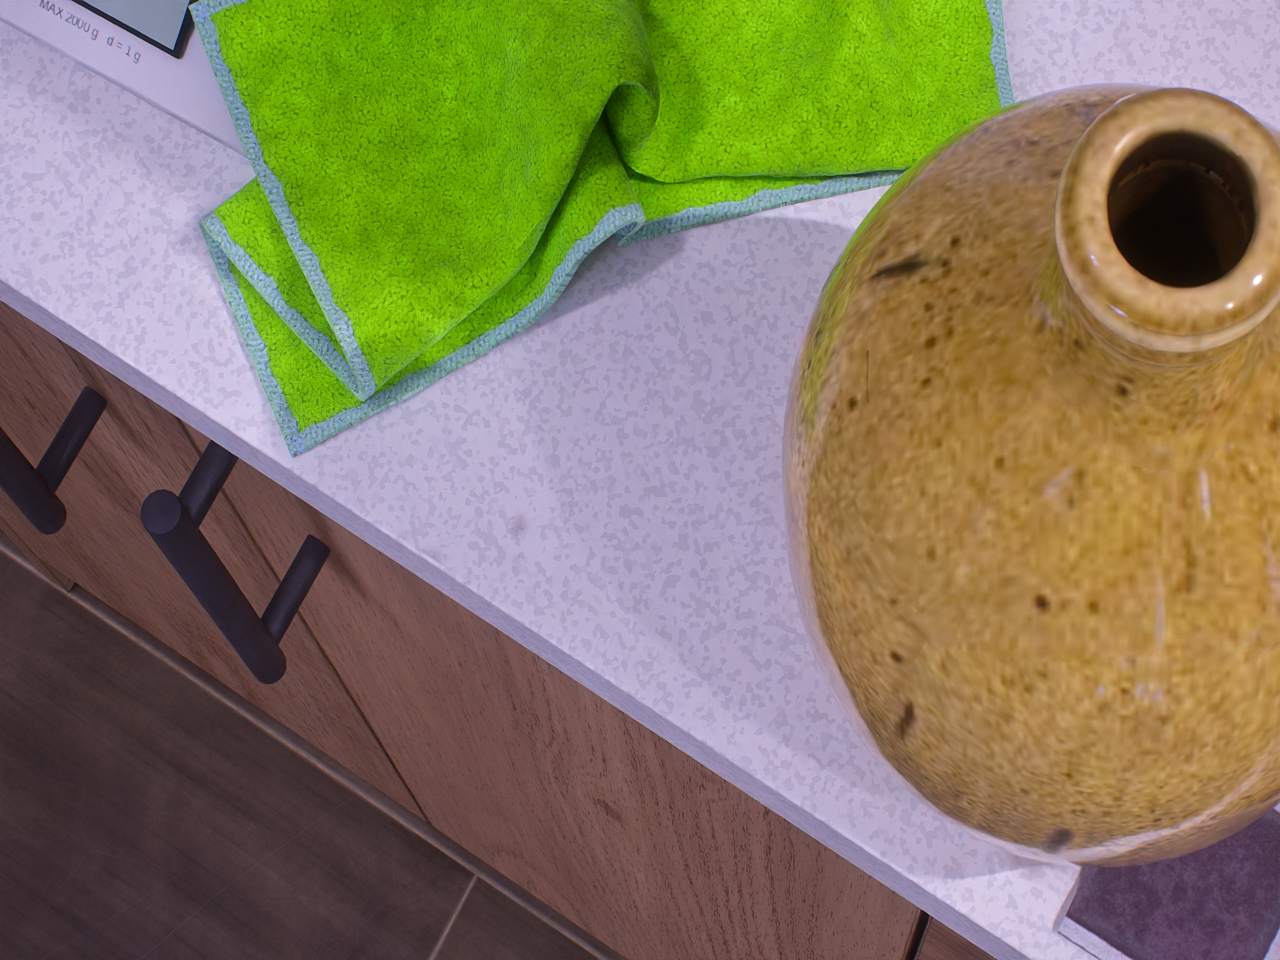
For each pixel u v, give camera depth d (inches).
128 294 26.99
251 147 26.69
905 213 21.11
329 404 26.46
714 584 25.90
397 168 26.67
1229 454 19.12
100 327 26.91
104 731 62.13
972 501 19.81
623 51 25.77
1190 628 19.62
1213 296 17.28
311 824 61.32
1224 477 19.18
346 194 26.58
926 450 20.07
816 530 21.27
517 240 26.18
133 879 61.15
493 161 26.66
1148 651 19.70
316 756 61.76
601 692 26.48
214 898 60.95
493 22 26.72
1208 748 20.23
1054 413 19.23
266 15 26.37
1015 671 20.07
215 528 39.28
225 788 61.64
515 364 26.61
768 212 26.93
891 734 21.72
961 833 25.13
